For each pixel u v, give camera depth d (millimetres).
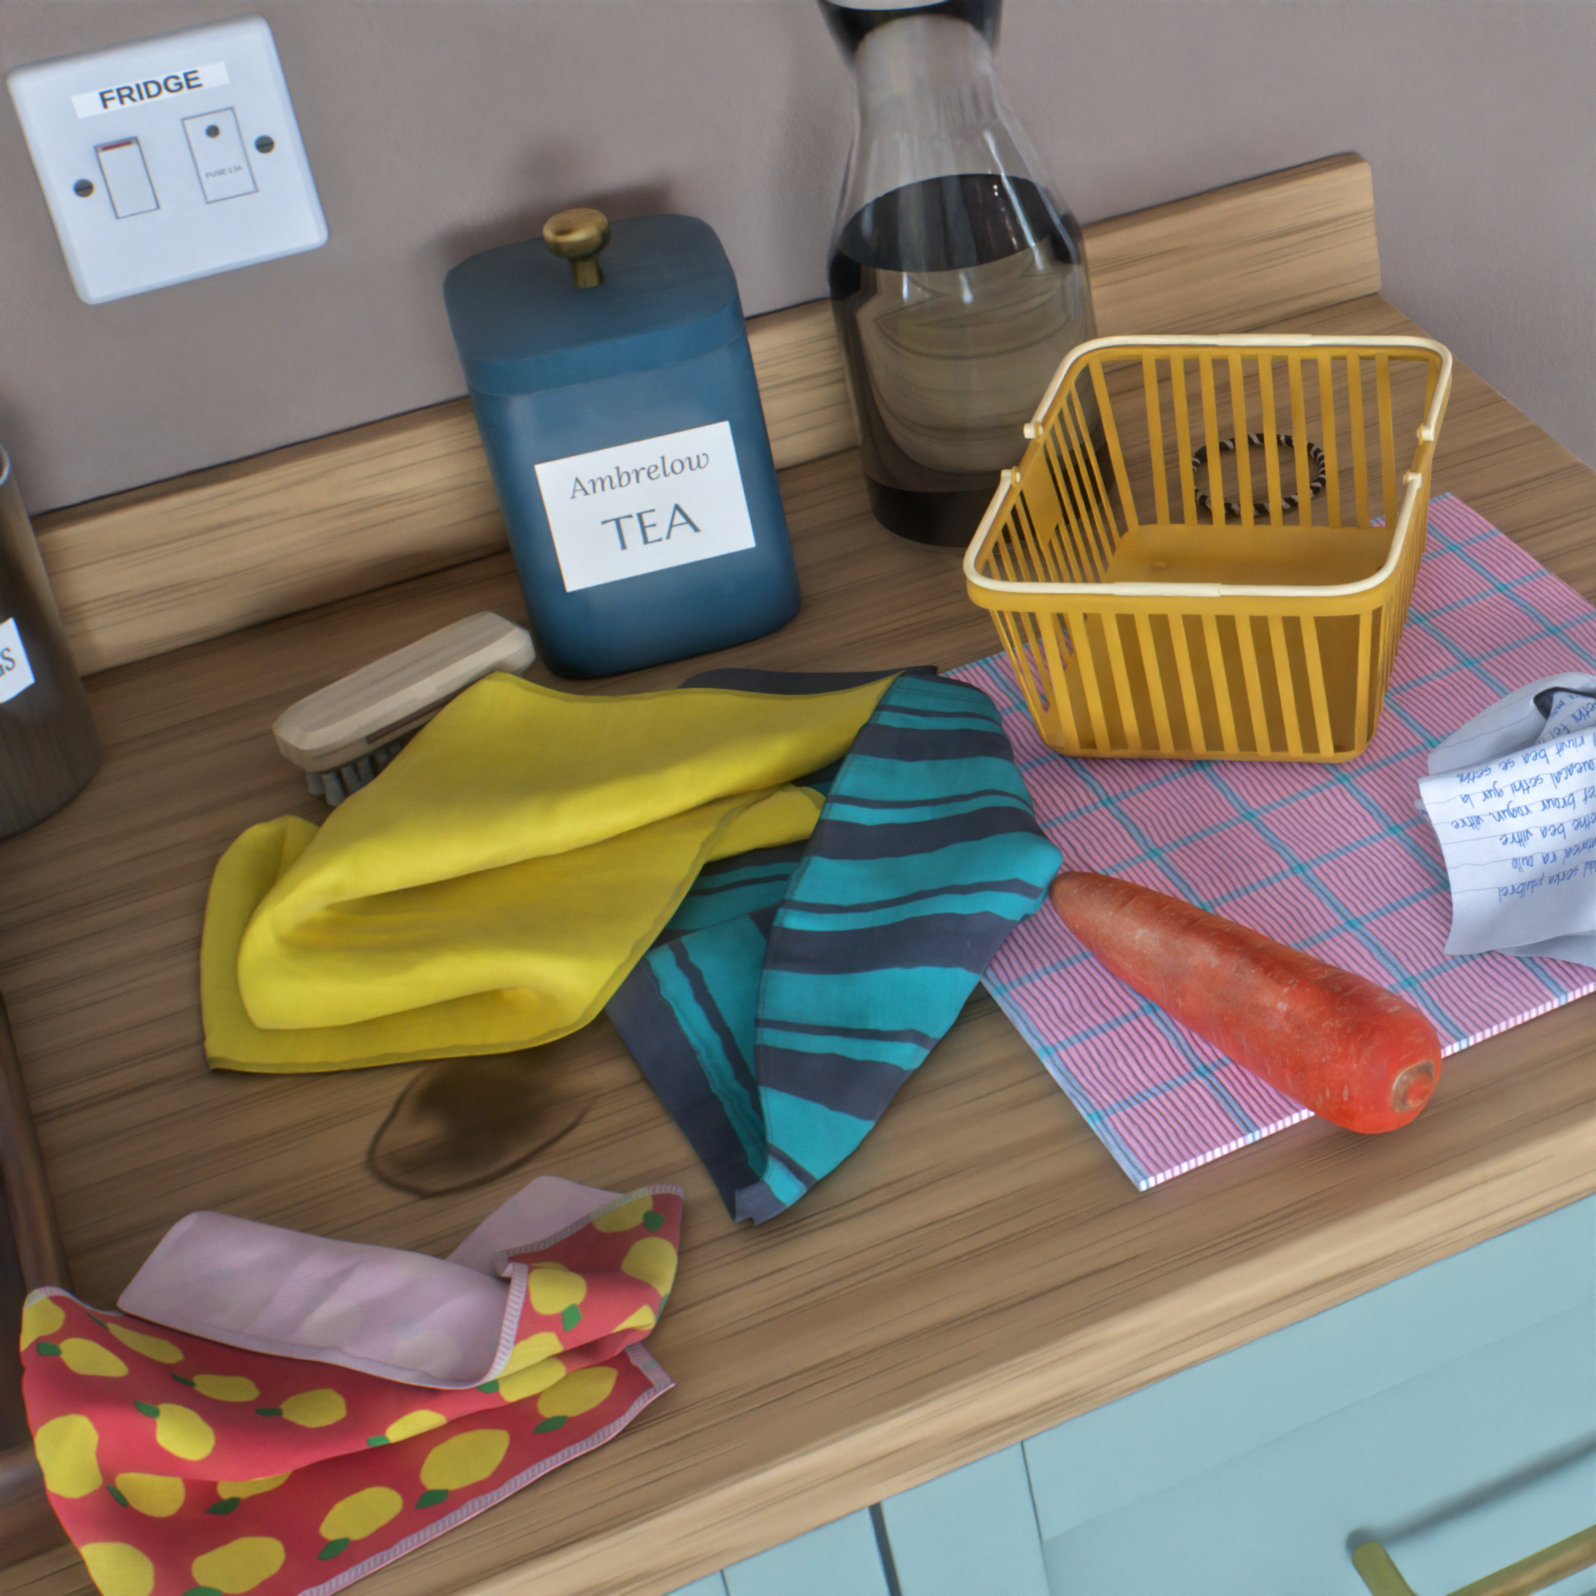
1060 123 1233
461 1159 889
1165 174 1265
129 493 1115
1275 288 1294
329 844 951
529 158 1136
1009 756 1003
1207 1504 884
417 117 1110
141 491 1116
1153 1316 824
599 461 1059
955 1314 826
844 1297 834
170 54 1051
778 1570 807
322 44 1083
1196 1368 847
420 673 1056
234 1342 826
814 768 1025
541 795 988
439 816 971
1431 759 980
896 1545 823
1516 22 1313
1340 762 1011
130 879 1018
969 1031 924
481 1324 814
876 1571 824
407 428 1144
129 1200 885
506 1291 821
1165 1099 887
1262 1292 839
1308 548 1128
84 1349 784
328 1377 808
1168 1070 898
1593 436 1435
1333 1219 847
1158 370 1274
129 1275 859
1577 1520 968
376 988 929
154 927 995
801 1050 885
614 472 1063
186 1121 913
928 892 934
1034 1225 852
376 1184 884
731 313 1061
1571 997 917
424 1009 946
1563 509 1159
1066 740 1015
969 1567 840
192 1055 939
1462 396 1239
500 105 1122
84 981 973
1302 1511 905
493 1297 819
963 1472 823
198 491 1115
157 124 1060
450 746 1030
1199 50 1248
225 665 1127
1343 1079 843
